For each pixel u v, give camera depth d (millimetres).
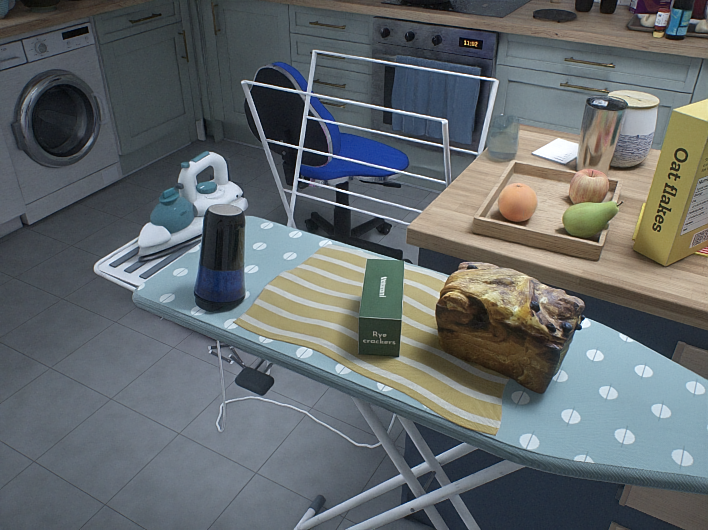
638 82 2594
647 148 1478
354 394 962
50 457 1945
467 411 912
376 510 1793
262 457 1946
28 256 2879
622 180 1458
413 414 919
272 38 3386
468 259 1247
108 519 1769
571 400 930
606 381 962
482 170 1501
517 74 2823
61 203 3204
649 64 2549
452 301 943
